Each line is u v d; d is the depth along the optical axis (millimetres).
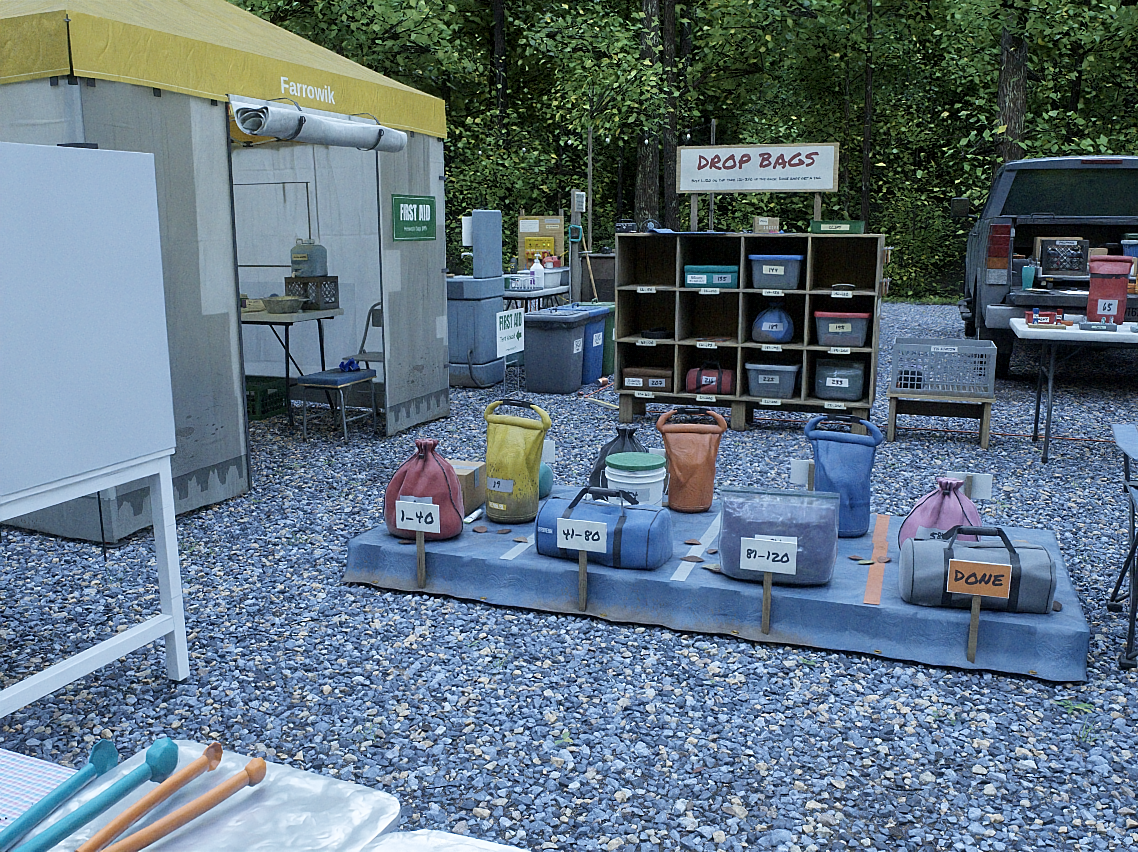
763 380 6192
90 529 4028
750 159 6276
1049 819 2126
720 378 6303
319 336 6776
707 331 6626
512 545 3568
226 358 4576
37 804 781
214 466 4543
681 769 2368
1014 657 2845
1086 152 30775
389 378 5985
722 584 3171
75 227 2328
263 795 829
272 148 6904
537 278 8662
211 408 4501
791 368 6077
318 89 5077
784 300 6405
